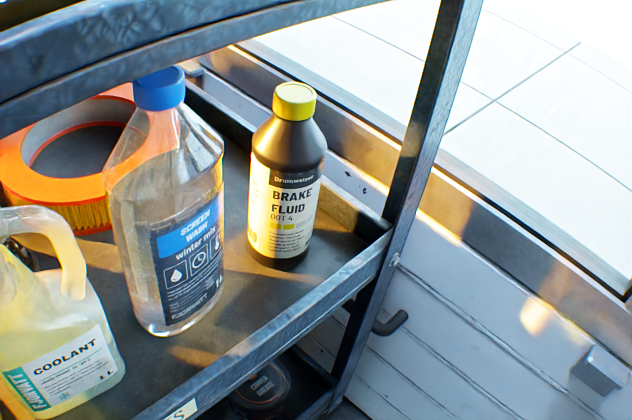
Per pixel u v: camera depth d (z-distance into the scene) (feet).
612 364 1.464
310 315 1.472
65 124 2.018
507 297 1.769
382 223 1.710
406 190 1.456
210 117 2.165
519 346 1.823
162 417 1.128
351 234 1.816
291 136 1.334
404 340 2.346
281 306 1.554
